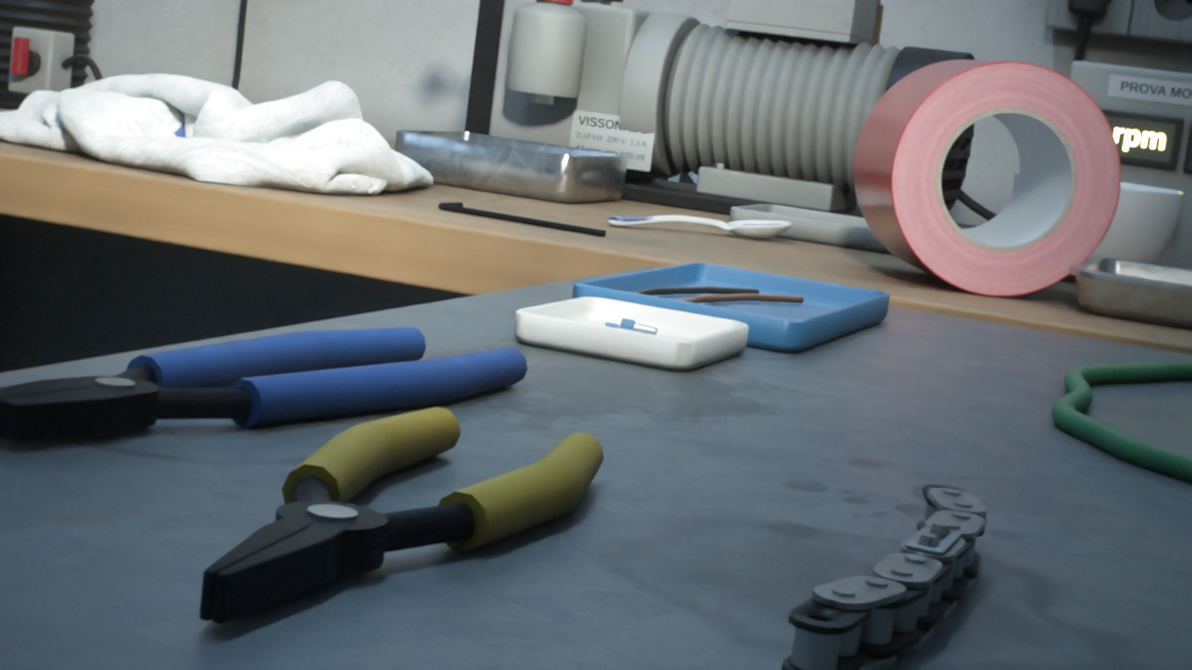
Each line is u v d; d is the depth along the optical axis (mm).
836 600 352
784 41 1518
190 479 442
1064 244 1116
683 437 568
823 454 569
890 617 366
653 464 524
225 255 2073
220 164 1218
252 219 1188
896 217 1105
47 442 461
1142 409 743
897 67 1470
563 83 1496
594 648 353
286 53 2028
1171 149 1423
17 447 452
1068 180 1117
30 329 2169
